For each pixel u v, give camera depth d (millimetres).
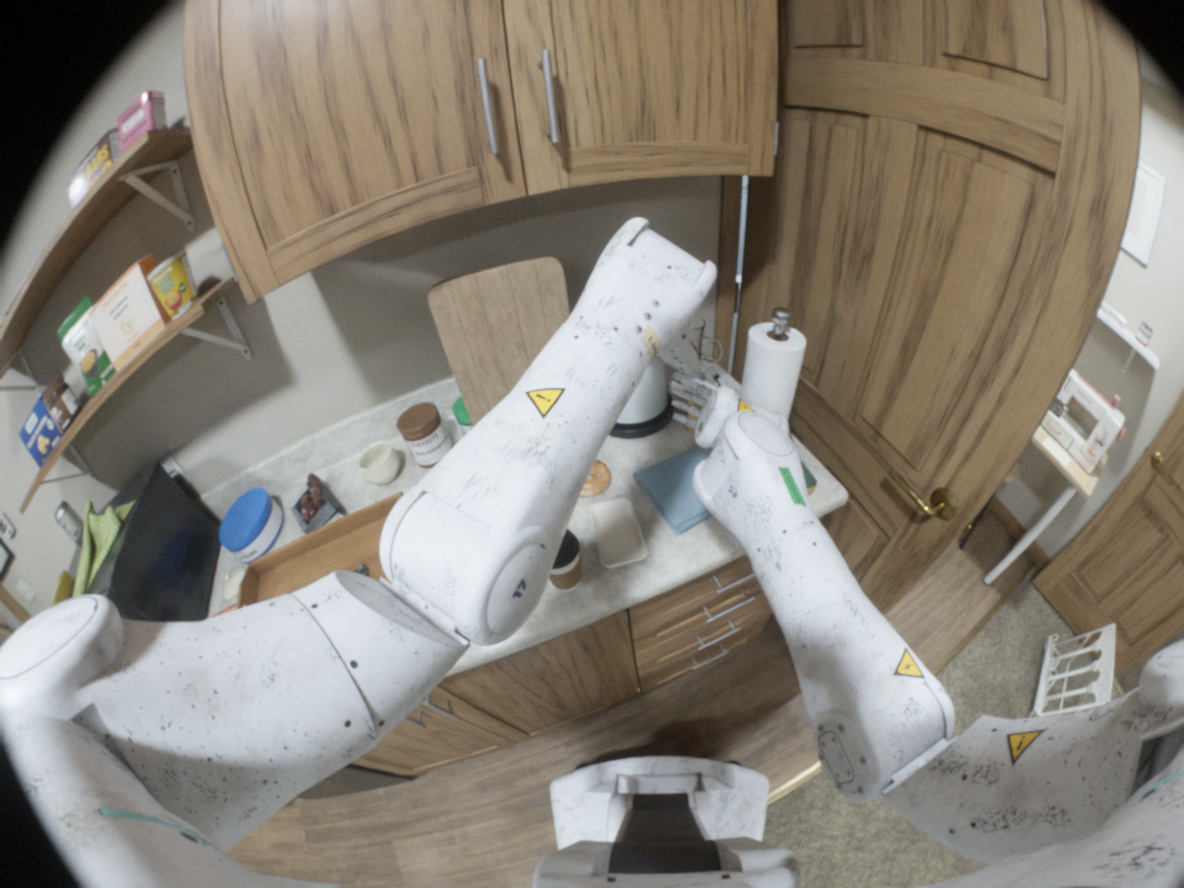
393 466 773
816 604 306
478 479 241
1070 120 131
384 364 774
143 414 472
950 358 522
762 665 1381
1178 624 562
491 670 691
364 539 693
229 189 224
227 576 607
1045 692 988
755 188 774
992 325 428
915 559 732
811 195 643
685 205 798
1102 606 1013
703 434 466
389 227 379
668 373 985
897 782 205
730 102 411
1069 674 958
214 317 486
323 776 125
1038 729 122
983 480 526
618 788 902
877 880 799
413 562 226
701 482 451
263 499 692
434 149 339
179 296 328
